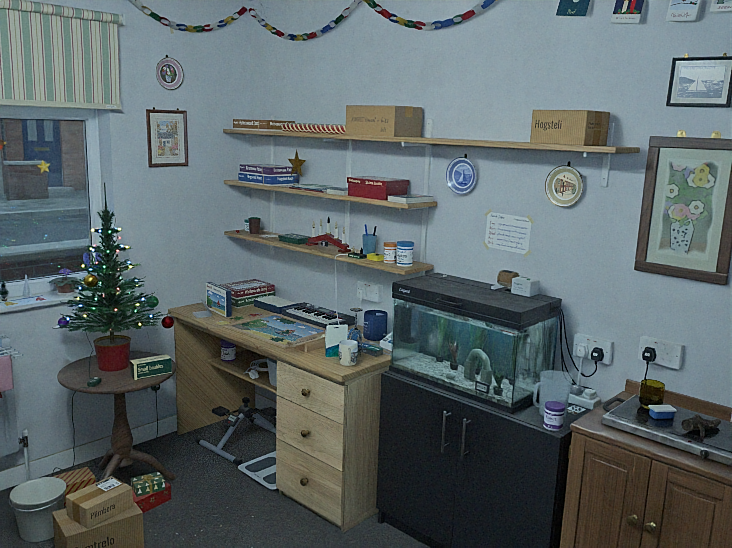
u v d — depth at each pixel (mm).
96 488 2755
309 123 3443
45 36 2944
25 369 3193
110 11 3199
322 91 3457
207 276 3856
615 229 2502
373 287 3349
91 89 3134
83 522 2637
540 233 2716
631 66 2384
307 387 2958
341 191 3171
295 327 3357
